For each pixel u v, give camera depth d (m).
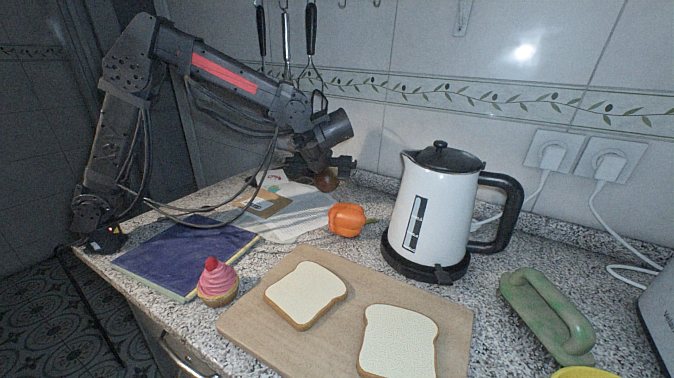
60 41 1.563
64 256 1.810
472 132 0.652
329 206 0.737
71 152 1.737
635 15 0.459
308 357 0.362
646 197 0.540
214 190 0.796
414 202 0.476
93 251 0.540
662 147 0.502
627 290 0.510
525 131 0.598
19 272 1.677
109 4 1.537
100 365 1.217
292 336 0.387
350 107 0.791
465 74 0.614
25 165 1.583
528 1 0.517
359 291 0.463
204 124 1.180
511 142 0.619
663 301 0.408
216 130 1.154
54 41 1.548
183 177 2.198
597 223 0.597
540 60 0.540
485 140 0.645
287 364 0.353
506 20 0.543
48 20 1.509
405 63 0.669
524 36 0.539
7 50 1.418
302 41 0.788
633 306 0.478
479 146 0.656
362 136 0.808
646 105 0.492
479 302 0.472
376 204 0.757
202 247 0.557
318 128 0.515
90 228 0.504
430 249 0.486
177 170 2.140
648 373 0.377
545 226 0.635
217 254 0.540
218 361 0.369
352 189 0.833
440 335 0.397
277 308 0.413
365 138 0.806
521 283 0.453
